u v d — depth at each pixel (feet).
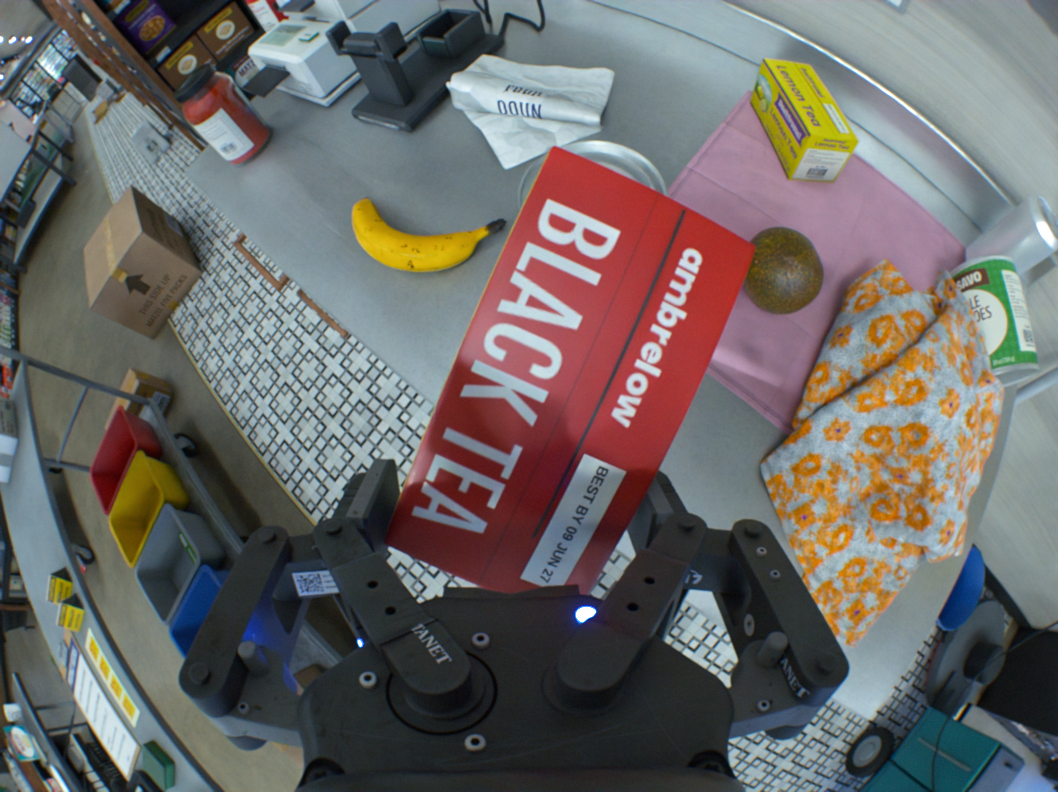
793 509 1.040
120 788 2.265
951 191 1.147
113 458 3.820
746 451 1.116
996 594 2.755
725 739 0.181
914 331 0.855
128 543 3.381
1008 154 0.769
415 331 1.336
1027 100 0.501
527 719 0.204
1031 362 0.693
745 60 1.479
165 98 3.742
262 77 1.568
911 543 0.859
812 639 0.229
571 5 1.706
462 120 1.545
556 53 1.597
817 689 0.192
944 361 0.768
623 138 1.421
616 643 0.228
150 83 3.454
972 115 0.817
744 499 1.085
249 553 0.314
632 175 0.937
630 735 0.190
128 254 4.186
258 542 0.329
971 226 1.145
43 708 2.071
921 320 0.860
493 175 1.447
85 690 1.360
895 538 0.867
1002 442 0.938
